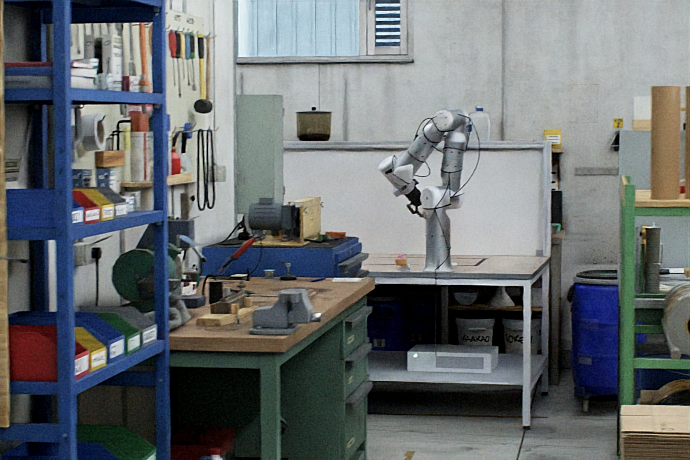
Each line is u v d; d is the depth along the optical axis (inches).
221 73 282.09
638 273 247.53
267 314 192.06
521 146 351.73
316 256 264.07
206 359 190.49
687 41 384.95
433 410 336.17
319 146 361.18
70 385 153.29
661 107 199.97
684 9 384.58
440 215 315.86
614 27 387.50
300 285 249.54
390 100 397.36
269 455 189.90
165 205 186.12
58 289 152.78
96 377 161.42
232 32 290.14
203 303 221.79
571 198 391.82
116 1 184.42
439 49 394.61
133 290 202.07
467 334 372.45
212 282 223.65
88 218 160.72
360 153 360.93
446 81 394.84
